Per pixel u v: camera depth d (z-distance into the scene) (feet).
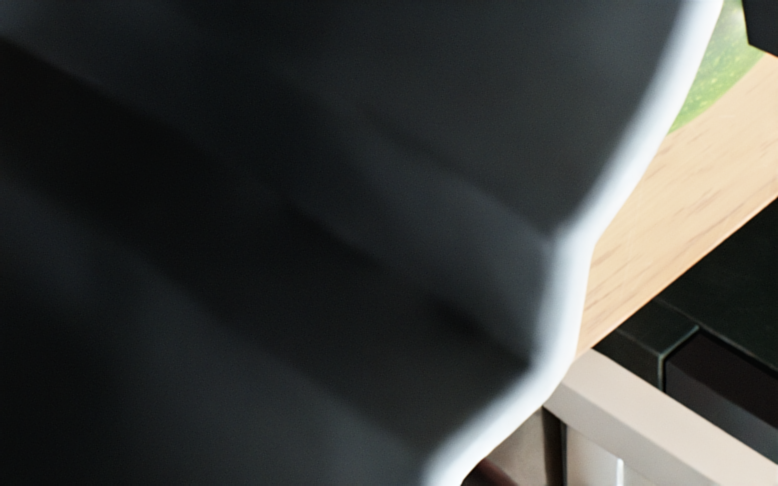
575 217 0.778
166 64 0.888
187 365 0.855
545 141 0.792
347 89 0.832
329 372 0.819
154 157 0.898
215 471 0.843
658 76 0.773
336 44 0.842
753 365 5.745
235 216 0.875
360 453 0.807
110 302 0.878
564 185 0.783
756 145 1.532
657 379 5.835
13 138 0.889
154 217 0.879
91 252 0.880
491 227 0.798
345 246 0.858
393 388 0.811
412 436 0.796
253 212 0.875
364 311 0.836
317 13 0.850
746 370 5.692
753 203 1.572
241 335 0.838
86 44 0.898
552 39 0.796
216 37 0.865
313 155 0.853
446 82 0.816
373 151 0.827
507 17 0.807
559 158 0.787
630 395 5.279
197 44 0.873
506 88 0.804
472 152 0.801
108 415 0.871
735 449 5.102
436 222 0.818
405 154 0.815
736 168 1.526
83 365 0.883
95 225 0.879
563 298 0.792
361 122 0.826
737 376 5.678
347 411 0.809
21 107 0.896
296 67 0.844
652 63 0.773
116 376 0.874
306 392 0.820
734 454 5.089
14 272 0.897
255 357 0.834
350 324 0.832
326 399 0.815
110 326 0.878
